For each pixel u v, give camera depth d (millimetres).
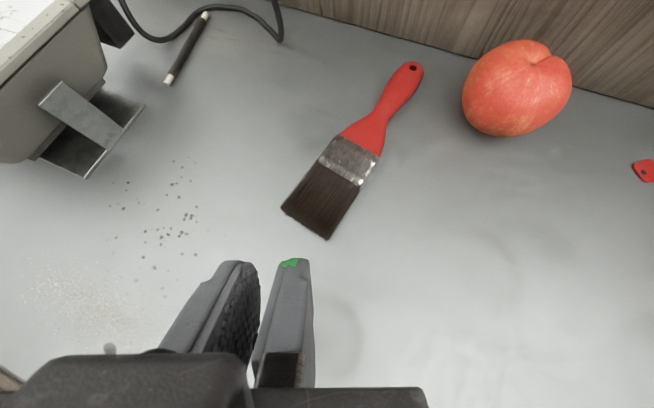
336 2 330
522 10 261
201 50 341
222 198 270
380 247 248
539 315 225
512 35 284
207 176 279
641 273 234
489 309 227
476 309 228
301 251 249
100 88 319
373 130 275
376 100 306
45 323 233
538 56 229
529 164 273
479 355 216
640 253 240
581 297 229
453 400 206
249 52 338
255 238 254
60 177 283
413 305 230
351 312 230
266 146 289
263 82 320
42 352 226
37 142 253
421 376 212
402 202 263
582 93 302
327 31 347
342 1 326
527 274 236
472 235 250
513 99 226
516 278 235
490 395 206
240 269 104
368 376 213
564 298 229
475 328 223
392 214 259
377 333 223
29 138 244
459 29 300
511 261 241
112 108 308
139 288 241
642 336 217
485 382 209
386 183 270
